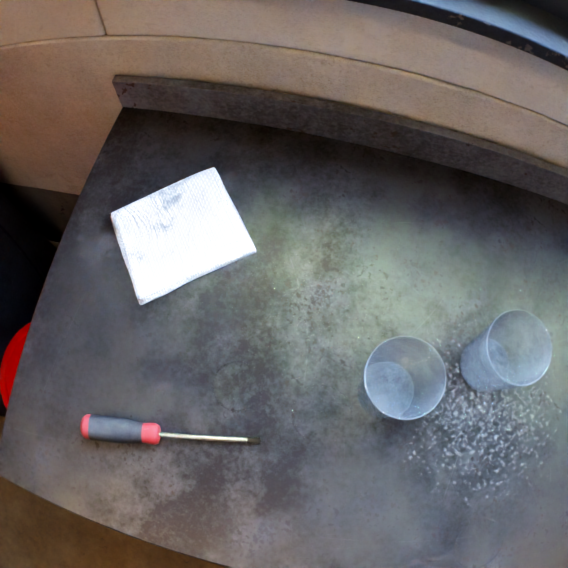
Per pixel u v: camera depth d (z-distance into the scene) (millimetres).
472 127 633
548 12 434
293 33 552
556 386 592
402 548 529
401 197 681
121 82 673
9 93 767
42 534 1305
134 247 649
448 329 620
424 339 615
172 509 546
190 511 545
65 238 661
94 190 687
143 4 532
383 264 648
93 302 630
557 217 676
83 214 674
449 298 633
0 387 1104
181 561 1304
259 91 658
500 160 645
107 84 720
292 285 638
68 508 539
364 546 531
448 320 623
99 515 539
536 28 416
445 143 650
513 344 612
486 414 583
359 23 510
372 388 596
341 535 537
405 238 661
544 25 421
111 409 585
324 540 535
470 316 625
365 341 615
